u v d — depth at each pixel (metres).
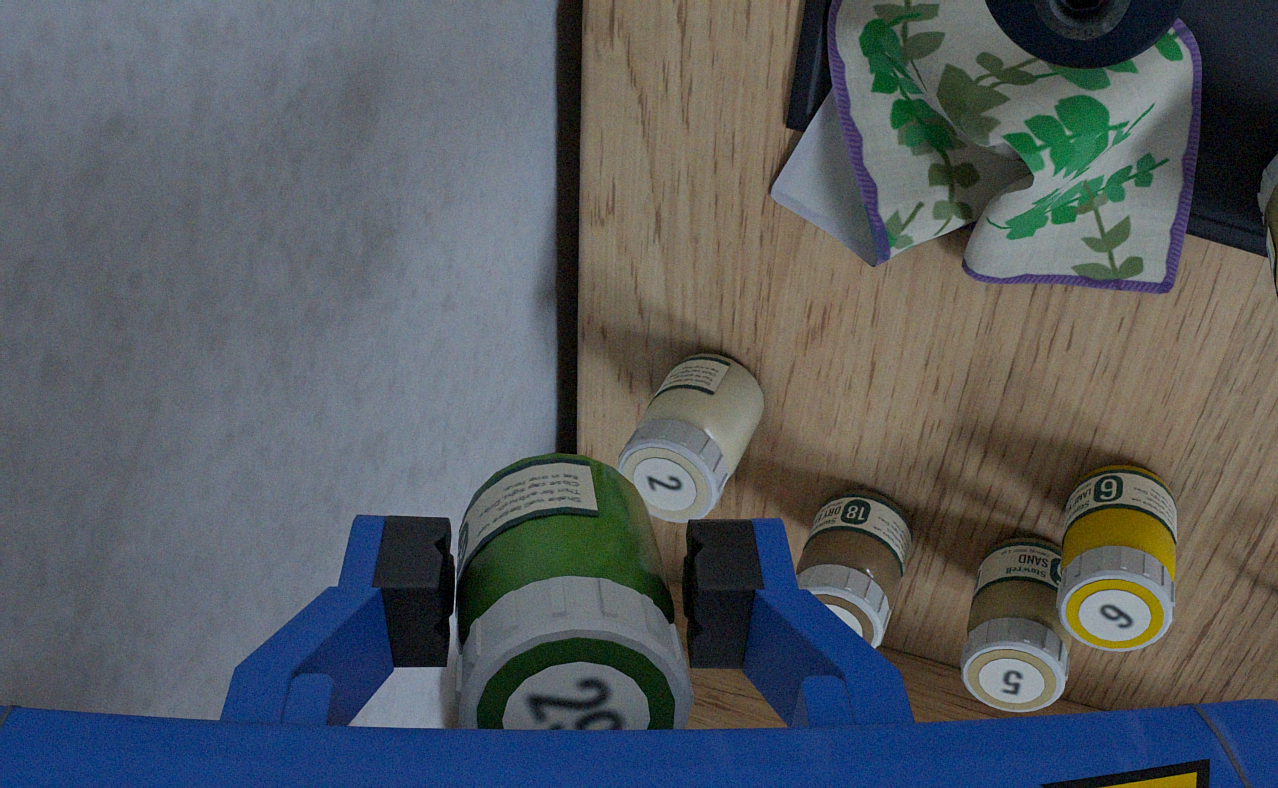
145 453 0.208
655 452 0.329
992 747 0.120
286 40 0.216
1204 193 0.271
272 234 0.230
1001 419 0.337
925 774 0.116
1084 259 0.292
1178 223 0.277
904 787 0.115
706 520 0.165
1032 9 0.109
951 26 0.259
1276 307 0.281
